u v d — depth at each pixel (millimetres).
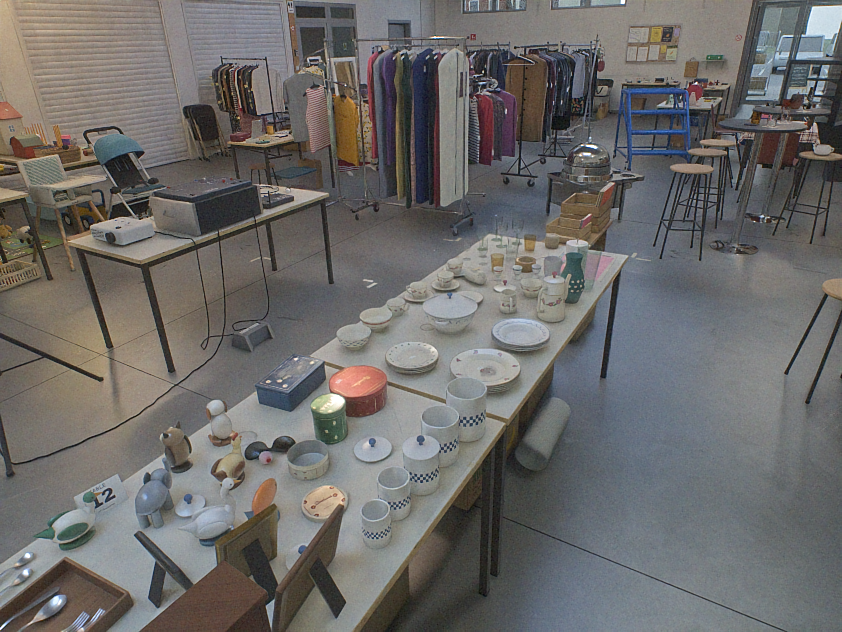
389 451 1581
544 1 13573
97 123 8158
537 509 2363
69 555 1296
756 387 3128
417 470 1399
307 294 4408
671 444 2714
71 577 1234
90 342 3778
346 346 2086
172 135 9217
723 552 2147
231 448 1623
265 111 8816
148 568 1259
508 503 2396
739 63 12105
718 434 2773
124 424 2955
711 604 1954
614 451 2678
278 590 1006
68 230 6075
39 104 7429
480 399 1571
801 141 6386
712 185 7195
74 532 1291
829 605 1941
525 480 2518
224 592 893
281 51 10844
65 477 2603
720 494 2415
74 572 1242
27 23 7171
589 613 1934
